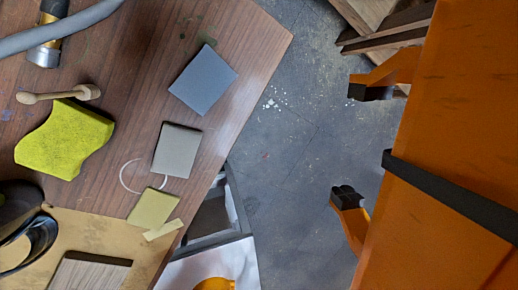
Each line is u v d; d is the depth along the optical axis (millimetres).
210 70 272
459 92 50
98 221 320
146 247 366
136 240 354
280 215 1627
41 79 237
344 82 1351
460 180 52
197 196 360
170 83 280
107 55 247
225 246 628
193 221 1011
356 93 102
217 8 265
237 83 308
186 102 279
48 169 250
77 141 248
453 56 50
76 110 237
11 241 243
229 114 322
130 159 301
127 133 287
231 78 285
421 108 60
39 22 219
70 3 221
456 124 51
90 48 240
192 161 314
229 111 321
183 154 303
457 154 52
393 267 78
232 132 335
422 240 65
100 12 208
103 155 287
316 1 1104
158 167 299
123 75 260
